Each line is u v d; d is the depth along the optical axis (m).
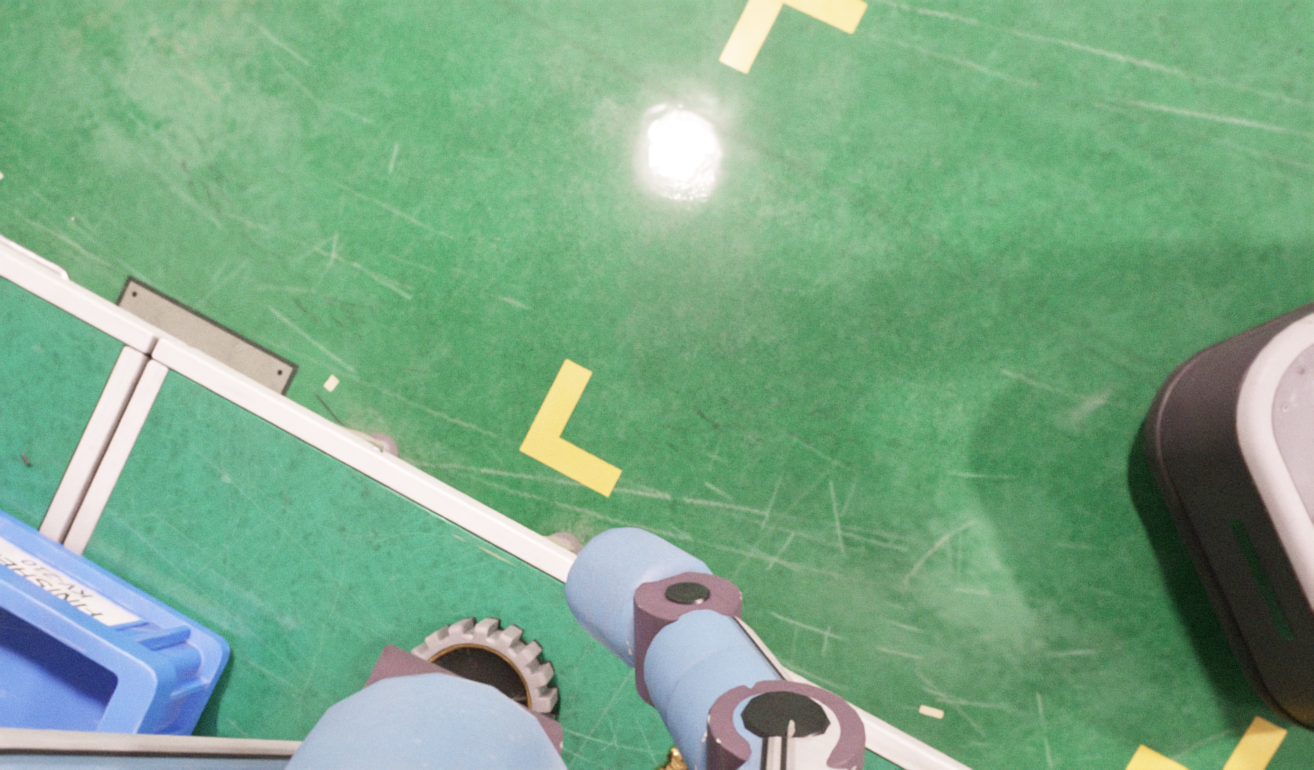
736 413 1.182
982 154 1.131
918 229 1.144
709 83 1.172
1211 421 0.929
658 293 1.190
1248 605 0.988
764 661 0.113
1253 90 1.087
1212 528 0.992
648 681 0.124
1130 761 1.133
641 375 1.197
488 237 1.218
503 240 1.215
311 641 0.430
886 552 1.164
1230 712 1.116
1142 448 1.118
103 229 1.292
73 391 0.442
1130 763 1.133
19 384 0.446
